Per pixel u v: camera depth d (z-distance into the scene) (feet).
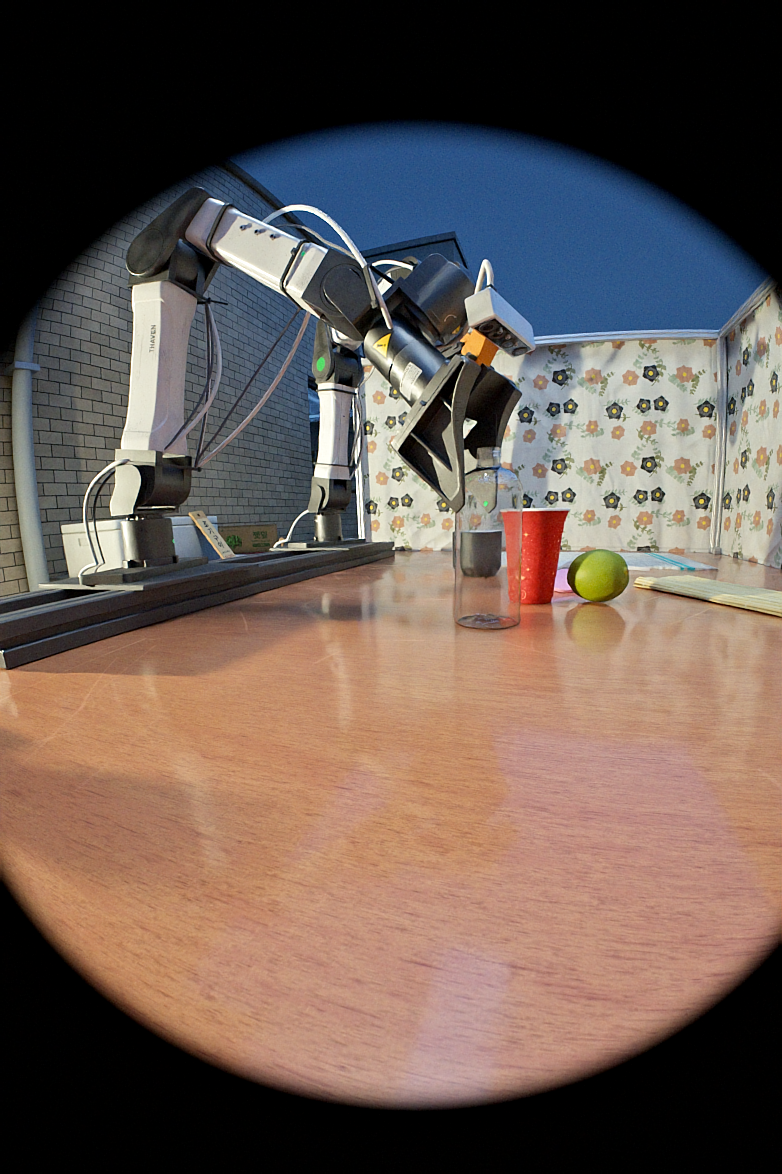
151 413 1.515
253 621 1.481
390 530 4.520
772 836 0.407
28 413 4.218
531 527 1.550
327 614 1.561
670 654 1.018
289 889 0.386
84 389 5.137
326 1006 0.276
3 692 0.848
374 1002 0.280
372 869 0.412
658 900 0.353
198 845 0.440
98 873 0.387
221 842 0.446
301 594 2.000
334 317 1.312
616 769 0.564
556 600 1.707
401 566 3.059
